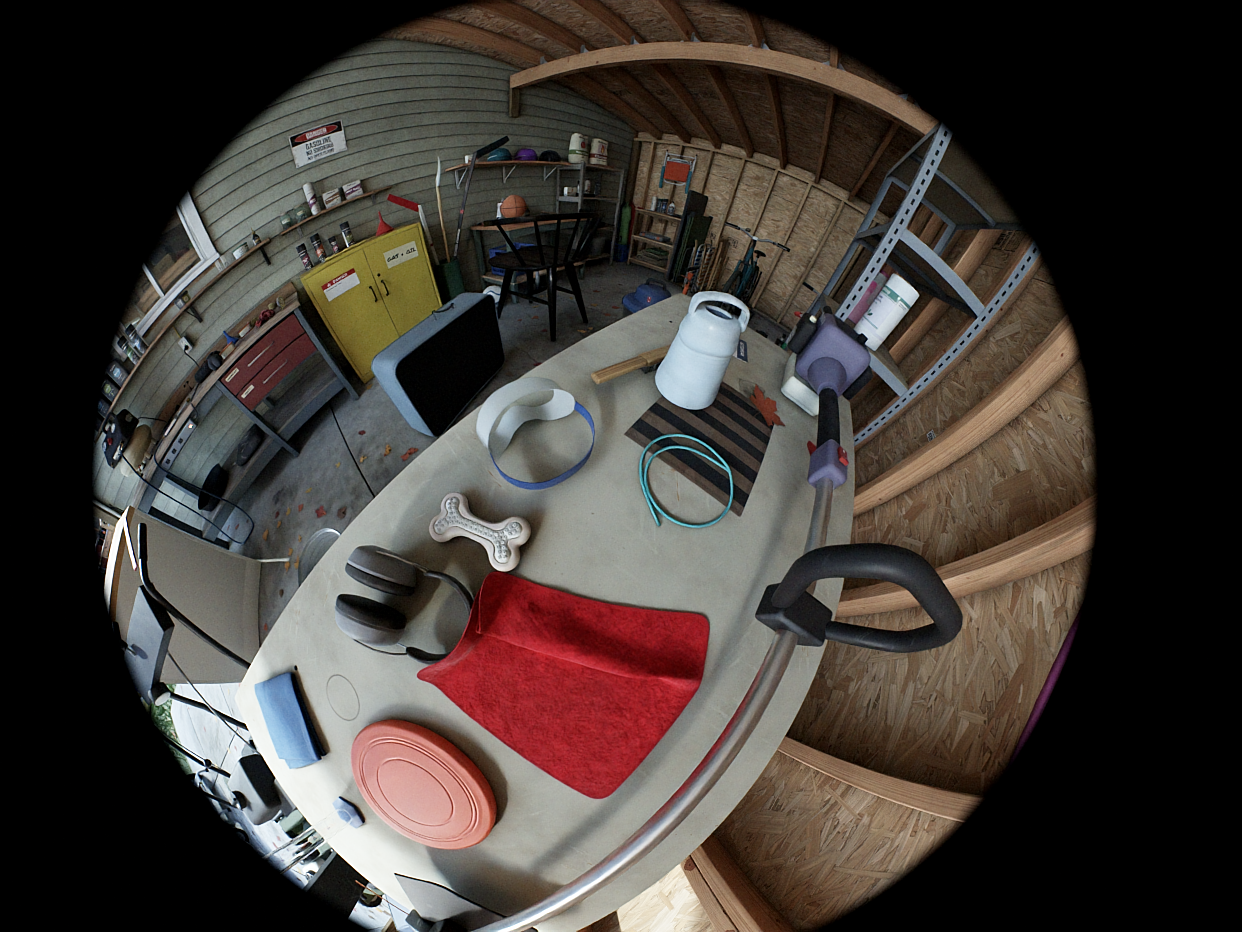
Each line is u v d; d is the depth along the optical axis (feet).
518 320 6.037
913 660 0.639
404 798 0.383
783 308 7.807
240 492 2.369
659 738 0.714
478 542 1.047
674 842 0.414
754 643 0.923
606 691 0.809
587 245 4.326
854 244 1.734
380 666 0.719
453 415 4.053
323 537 2.062
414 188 2.765
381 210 2.657
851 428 1.779
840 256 4.578
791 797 0.614
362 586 0.866
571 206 6.451
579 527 1.125
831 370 1.226
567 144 3.972
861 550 0.324
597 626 0.931
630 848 0.268
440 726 0.651
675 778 0.617
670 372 1.332
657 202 7.180
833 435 0.974
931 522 1.023
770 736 0.690
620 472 1.273
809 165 2.500
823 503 0.822
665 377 1.379
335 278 2.502
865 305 1.879
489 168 3.532
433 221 3.891
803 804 0.501
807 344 1.412
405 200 2.695
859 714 0.748
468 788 0.489
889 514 1.592
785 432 1.567
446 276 4.994
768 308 8.275
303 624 0.692
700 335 1.063
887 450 1.965
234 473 2.287
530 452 1.280
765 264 6.901
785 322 8.193
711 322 0.997
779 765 0.934
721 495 1.264
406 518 1.051
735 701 0.794
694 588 1.037
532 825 0.459
